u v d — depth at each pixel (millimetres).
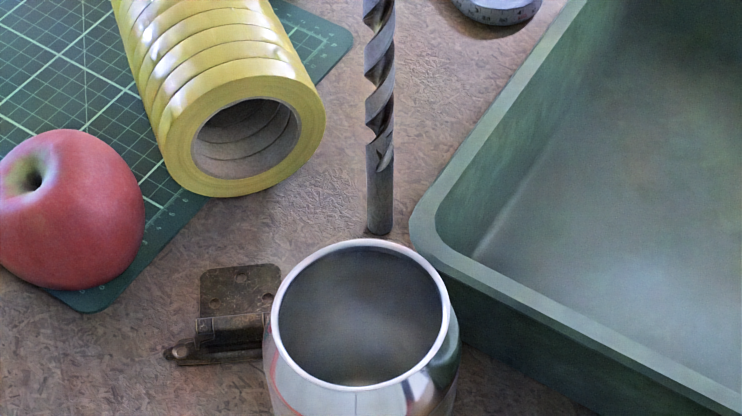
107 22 541
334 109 501
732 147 478
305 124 440
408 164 477
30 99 505
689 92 501
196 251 447
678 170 469
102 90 508
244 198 465
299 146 450
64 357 413
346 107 502
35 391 404
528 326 366
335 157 481
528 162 464
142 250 444
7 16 545
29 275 396
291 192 467
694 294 426
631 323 417
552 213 454
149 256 442
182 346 414
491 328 386
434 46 529
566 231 447
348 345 377
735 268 434
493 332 387
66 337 419
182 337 419
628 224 449
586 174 468
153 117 427
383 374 396
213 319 404
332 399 283
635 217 452
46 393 403
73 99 504
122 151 482
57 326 423
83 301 428
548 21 540
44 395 402
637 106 496
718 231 446
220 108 412
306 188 469
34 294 433
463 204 400
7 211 384
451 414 326
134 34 447
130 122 494
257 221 457
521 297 347
